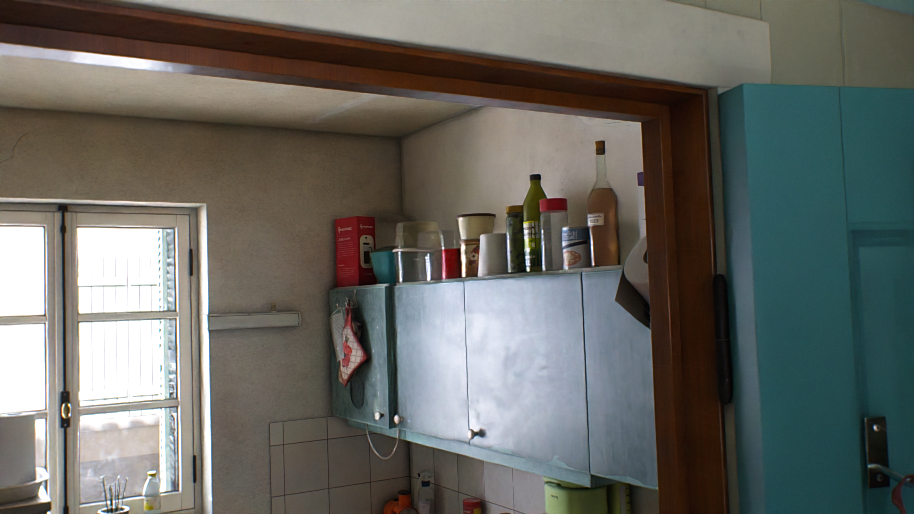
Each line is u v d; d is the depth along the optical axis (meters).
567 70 0.692
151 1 0.512
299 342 3.651
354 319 3.498
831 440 0.720
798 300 0.720
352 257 3.646
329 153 3.780
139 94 3.014
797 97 0.732
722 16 0.769
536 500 3.056
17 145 3.138
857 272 0.750
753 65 0.787
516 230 2.638
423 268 3.511
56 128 3.210
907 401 0.750
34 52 0.539
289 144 3.686
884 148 0.751
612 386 2.205
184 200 3.439
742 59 0.780
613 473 2.201
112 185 3.300
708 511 0.768
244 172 3.575
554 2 0.669
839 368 0.726
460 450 2.922
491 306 2.687
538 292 2.476
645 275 0.898
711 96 0.771
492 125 3.311
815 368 0.720
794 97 0.732
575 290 2.333
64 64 2.622
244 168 3.576
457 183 3.534
